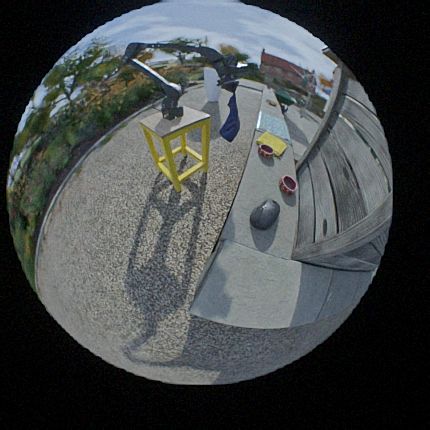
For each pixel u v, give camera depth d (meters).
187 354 0.251
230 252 0.305
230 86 0.402
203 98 2.280
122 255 0.677
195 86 3.209
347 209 0.145
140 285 0.576
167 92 0.459
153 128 0.546
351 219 0.119
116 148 1.331
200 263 0.675
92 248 0.670
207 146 0.792
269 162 0.485
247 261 0.288
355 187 0.121
